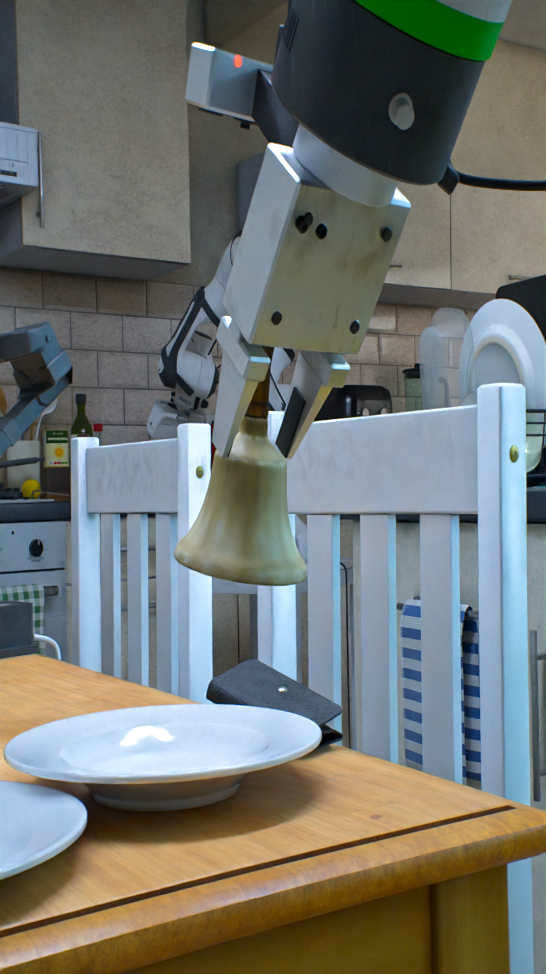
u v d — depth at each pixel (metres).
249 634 3.604
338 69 0.539
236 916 0.641
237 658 3.577
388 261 0.628
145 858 0.696
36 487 3.553
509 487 1.143
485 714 1.153
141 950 0.610
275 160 0.583
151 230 3.700
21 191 3.377
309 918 0.713
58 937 0.594
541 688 1.939
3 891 0.650
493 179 0.596
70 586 3.254
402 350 4.750
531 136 5.196
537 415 2.153
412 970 0.758
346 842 0.718
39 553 3.148
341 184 0.576
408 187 4.332
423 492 1.239
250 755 0.865
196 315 3.257
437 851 0.725
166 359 3.313
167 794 0.785
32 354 1.616
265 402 0.662
